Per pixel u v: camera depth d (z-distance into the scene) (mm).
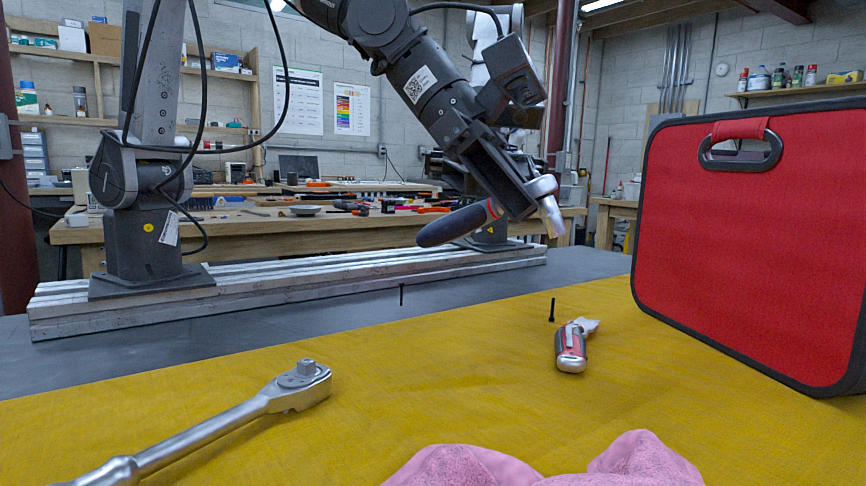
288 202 1805
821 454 342
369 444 333
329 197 1942
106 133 507
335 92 3899
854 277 389
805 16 4016
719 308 530
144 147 501
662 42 5096
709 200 543
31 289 1327
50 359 449
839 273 401
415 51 398
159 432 338
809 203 426
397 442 337
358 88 4008
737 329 506
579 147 5680
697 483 258
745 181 494
